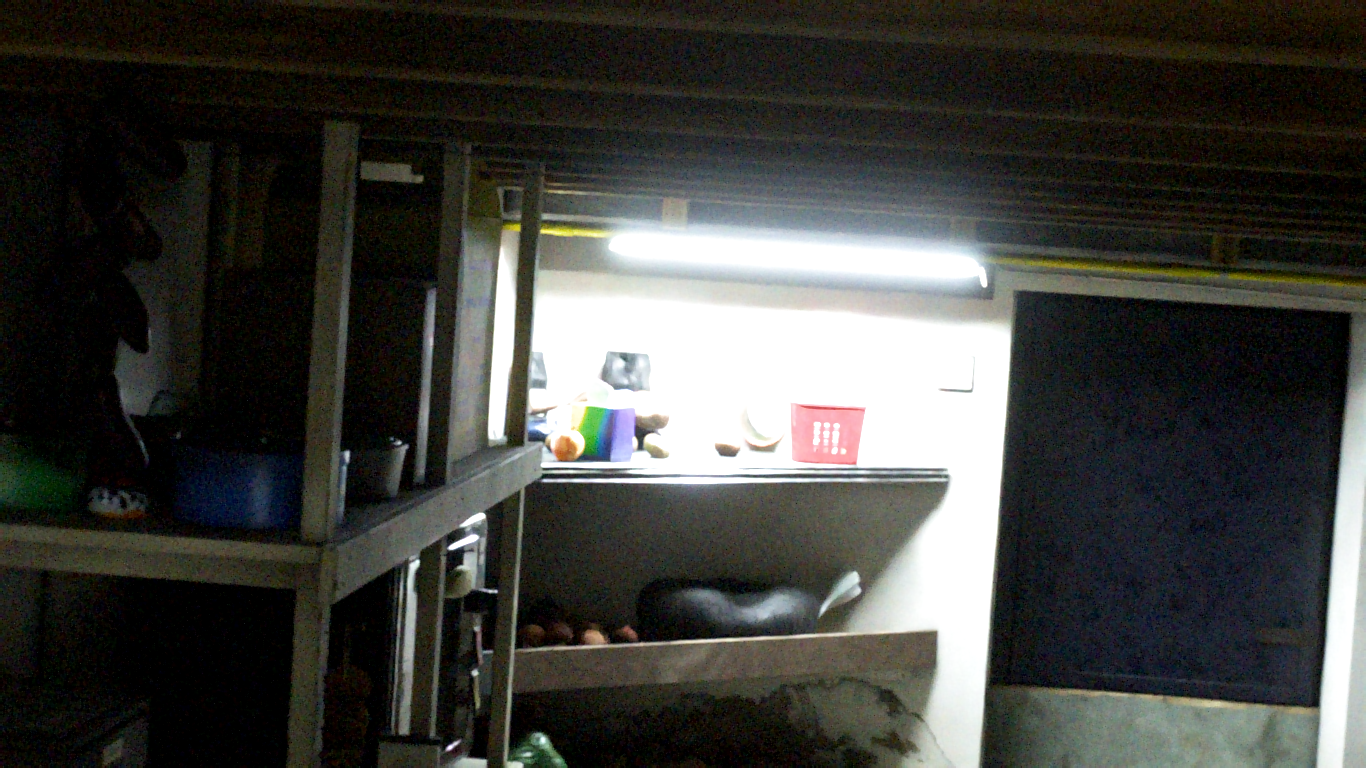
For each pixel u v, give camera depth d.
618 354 6.234
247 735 3.698
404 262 3.655
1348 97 1.822
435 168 3.838
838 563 6.261
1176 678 6.532
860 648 6.081
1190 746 6.530
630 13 1.284
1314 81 1.824
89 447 2.832
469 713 4.175
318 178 3.853
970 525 6.230
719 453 6.047
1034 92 1.840
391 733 3.386
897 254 5.844
